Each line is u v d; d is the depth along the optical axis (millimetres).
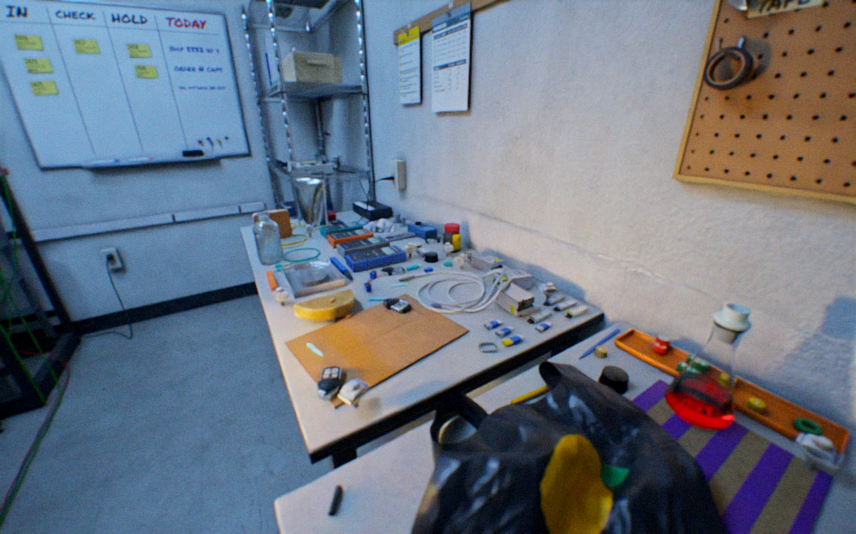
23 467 1164
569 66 686
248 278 2381
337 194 2296
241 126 2052
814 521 329
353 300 742
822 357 451
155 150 1867
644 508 326
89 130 1692
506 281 811
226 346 1861
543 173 801
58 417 1386
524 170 849
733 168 481
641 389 519
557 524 319
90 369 1675
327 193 2437
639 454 386
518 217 901
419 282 880
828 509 343
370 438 534
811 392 468
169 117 1852
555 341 663
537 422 383
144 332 1988
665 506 325
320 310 682
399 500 369
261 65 2012
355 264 930
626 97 605
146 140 1831
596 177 689
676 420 456
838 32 367
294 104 2177
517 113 829
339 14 1639
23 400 1386
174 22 1731
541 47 731
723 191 512
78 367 1688
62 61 1557
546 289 759
